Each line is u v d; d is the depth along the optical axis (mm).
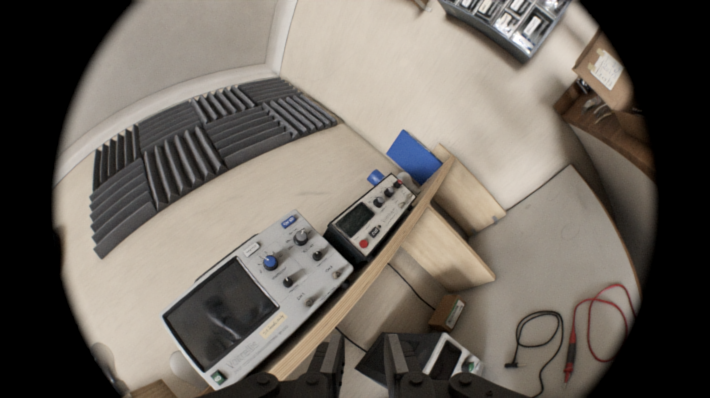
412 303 565
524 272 353
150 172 390
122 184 324
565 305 176
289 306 234
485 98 512
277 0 598
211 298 198
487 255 573
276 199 593
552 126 386
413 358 68
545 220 390
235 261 241
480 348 292
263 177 617
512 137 518
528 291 297
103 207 248
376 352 364
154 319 245
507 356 214
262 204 564
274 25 746
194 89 689
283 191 619
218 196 513
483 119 560
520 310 279
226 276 224
